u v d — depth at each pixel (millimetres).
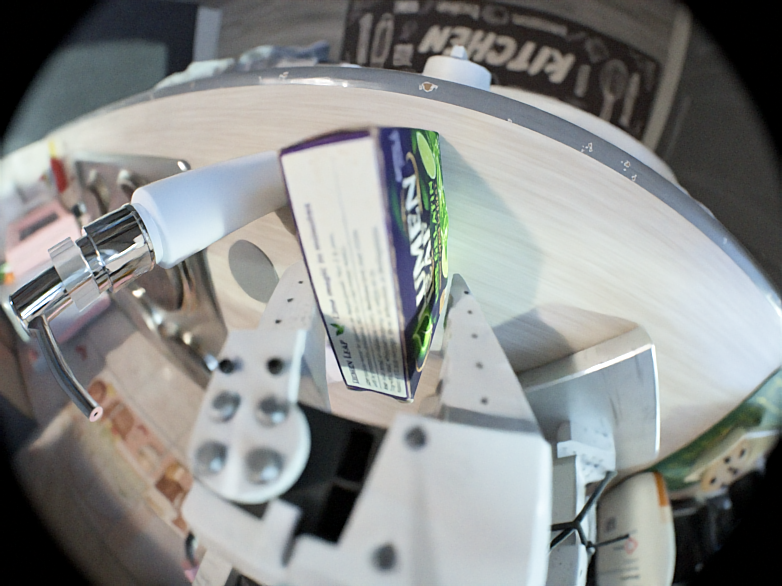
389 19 624
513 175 98
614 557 125
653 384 100
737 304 68
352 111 105
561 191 93
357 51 728
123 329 572
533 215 104
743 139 147
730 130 175
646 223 81
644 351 94
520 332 139
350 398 249
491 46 590
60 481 199
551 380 129
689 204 67
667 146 402
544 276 117
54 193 446
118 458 322
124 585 132
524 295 126
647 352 94
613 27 372
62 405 322
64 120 365
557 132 80
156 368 526
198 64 303
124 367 488
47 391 316
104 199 237
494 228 114
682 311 90
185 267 225
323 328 91
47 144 335
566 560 67
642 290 97
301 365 58
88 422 338
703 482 103
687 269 79
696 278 78
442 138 100
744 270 59
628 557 107
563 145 82
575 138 79
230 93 114
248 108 117
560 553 72
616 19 348
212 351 333
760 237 143
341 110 106
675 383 110
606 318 113
